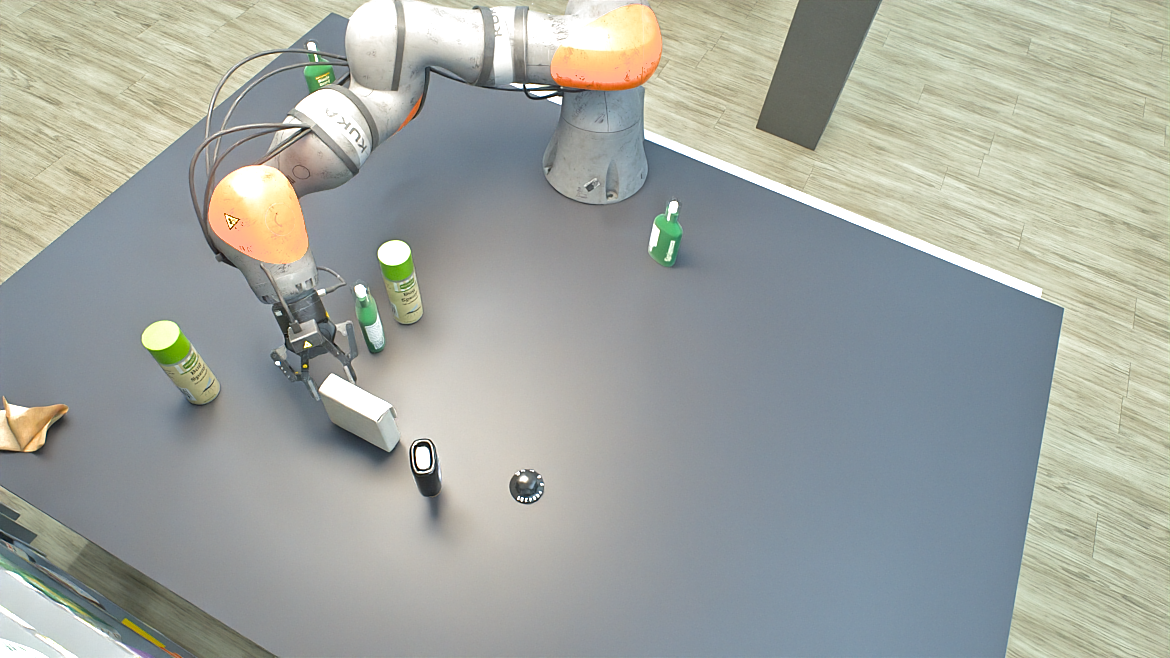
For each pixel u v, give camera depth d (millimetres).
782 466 1344
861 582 1240
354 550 1211
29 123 2749
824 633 1191
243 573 1179
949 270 1624
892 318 1542
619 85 1375
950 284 1602
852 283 1585
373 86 1312
